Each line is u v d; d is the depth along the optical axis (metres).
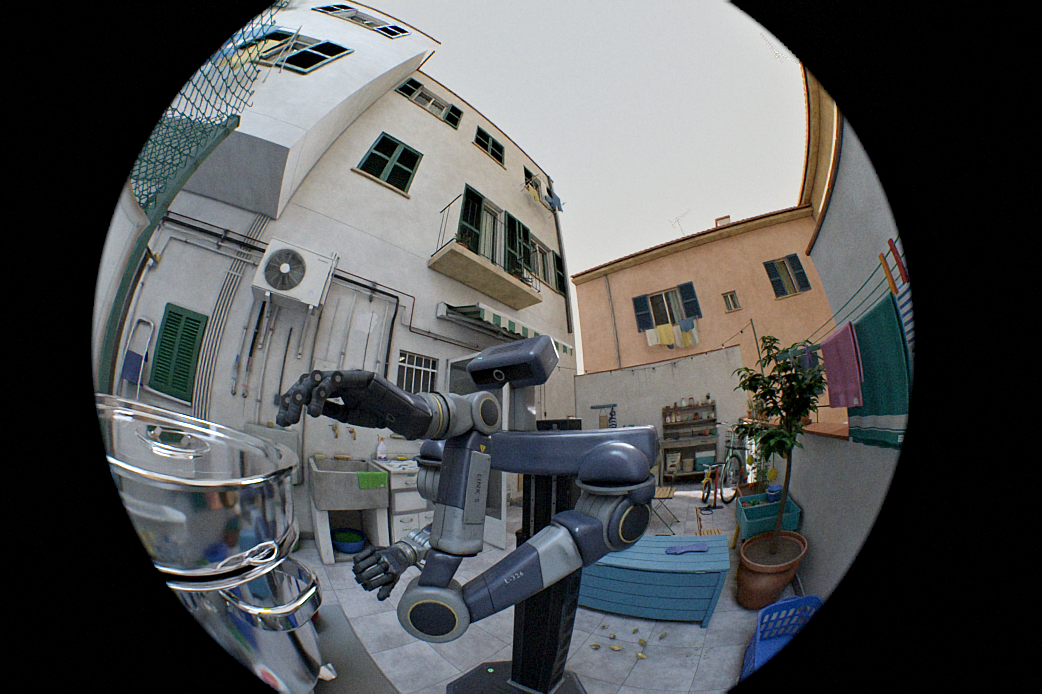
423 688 0.288
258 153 0.914
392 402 0.235
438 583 0.205
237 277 1.378
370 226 2.602
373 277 2.571
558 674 0.301
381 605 0.880
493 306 4.038
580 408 5.373
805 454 0.683
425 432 0.277
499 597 0.204
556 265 6.186
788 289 4.037
